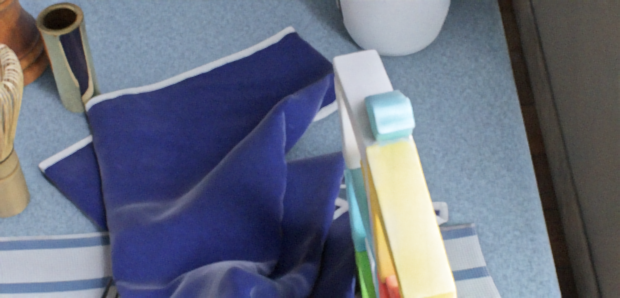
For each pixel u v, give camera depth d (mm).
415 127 877
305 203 825
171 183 855
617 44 1485
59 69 878
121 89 917
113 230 811
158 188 847
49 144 890
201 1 967
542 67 1981
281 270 797
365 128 614
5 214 850
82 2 975
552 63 1927
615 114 1530
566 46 1802
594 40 1610
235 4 963
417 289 568
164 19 958
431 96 894
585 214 1777
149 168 857
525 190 839
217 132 883
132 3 971
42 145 890
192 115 894
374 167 597
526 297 788
